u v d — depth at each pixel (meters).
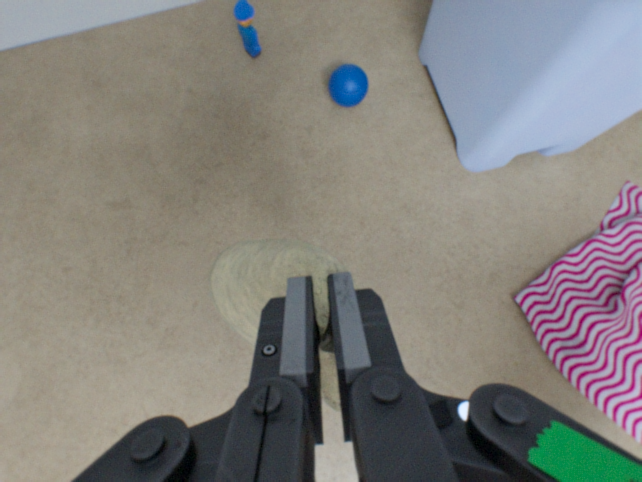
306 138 0.569
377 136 0.572
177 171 0.549
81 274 0.502
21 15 0.568
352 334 0.076
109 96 0.585
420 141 0.571
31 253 0.509
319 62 0.611
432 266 0.513
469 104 0.495
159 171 0.549
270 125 0.575
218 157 0.557
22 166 0.547
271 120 0.577
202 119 0.576
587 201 0.546
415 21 0.640
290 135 0.570
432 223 0.532
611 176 0.559
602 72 0.341
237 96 0.589
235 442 0.056
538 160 0.565
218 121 0.575
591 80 0.351
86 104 0.580
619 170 0.562
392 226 0.530
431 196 0.544
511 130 0.437
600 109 0.430
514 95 0.400
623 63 0.334
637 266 0.513
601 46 0.302
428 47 0.573
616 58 0.322
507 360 0.479
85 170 0.547
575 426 0.053
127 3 0.606
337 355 0.071
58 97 0.583
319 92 0.594
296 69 0.606
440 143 0.570
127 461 0.054
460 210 0.539
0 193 0.534
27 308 0.488
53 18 0.588
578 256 0.511
